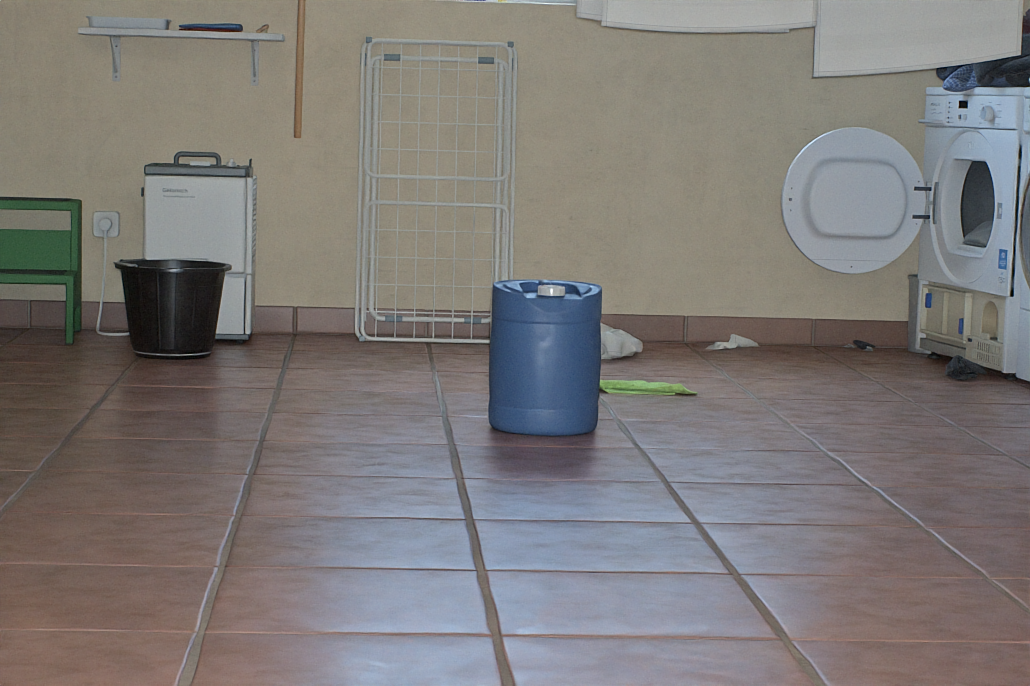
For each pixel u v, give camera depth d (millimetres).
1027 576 3524
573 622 3116
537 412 4836
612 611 3191
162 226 6402
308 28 6676
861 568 3547
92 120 6662
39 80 6637
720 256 6849
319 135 6716
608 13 5275
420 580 3357
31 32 6618
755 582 3416
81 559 3432
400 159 6743
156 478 4172
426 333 6805
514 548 3620
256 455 4488
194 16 6647
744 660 2933
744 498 4153
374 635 3014
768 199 6839
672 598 3287
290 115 6703
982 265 6284
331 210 6746
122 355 6096
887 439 4962
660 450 4703
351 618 3098
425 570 3441
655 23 5287
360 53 6696
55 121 6655
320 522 3791
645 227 6822
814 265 6874
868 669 2903
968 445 4909
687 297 6857
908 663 2942
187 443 4600
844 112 6824
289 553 3526
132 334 6070
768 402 5529
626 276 6836
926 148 6620
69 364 5858
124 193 6695
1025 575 3531
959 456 4749
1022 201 5880
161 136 6683
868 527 3900
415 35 6702
